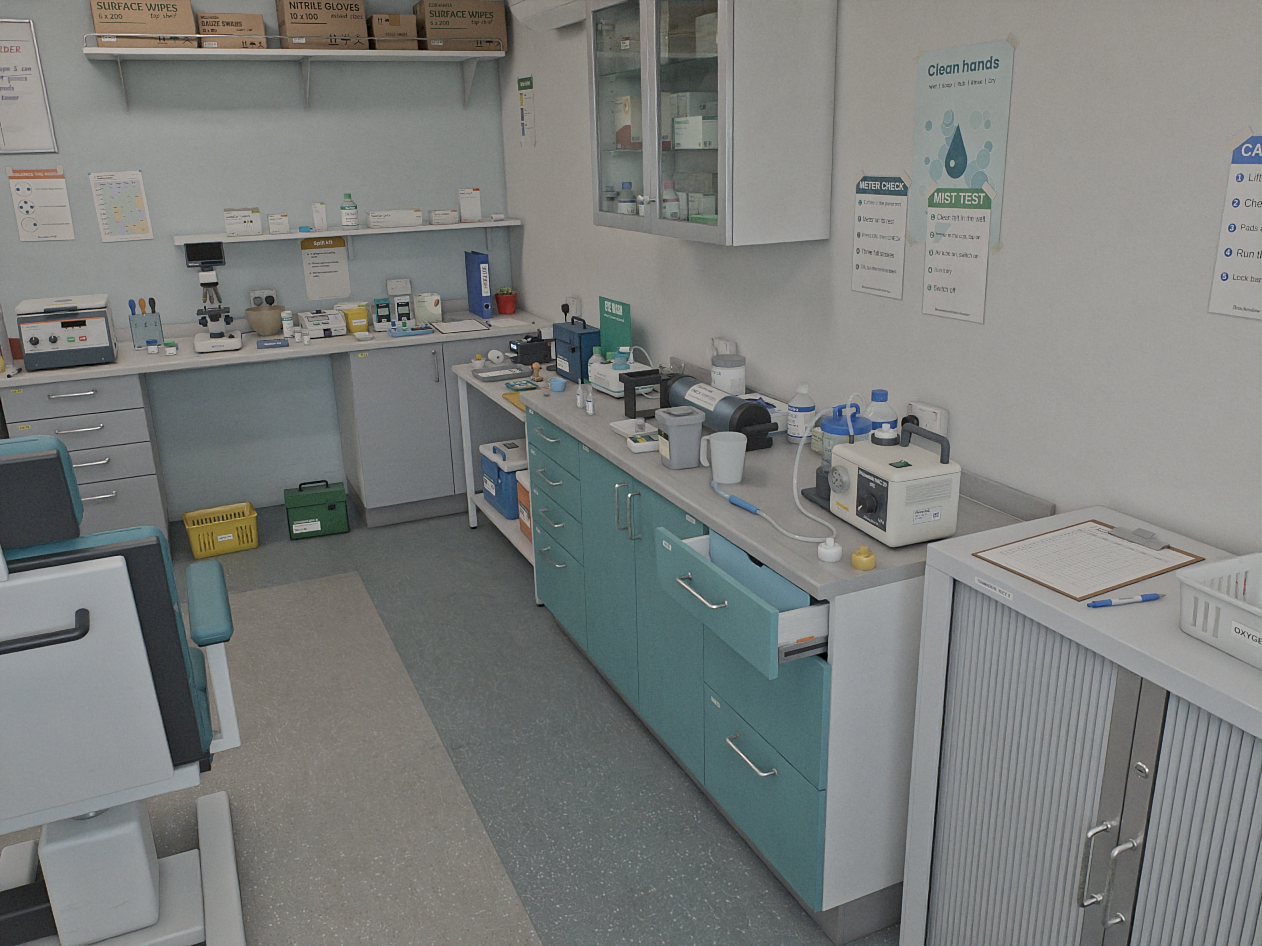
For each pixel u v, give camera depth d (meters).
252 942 2.299
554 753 2.979
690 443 2.601
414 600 4.012
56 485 1.600
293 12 4.334
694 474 2.576
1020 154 2.080
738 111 2.508
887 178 2.466
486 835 2.633
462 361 4.687
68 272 4.480
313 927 2.338
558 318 4.757
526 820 2.687
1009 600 1.672
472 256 4.977
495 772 2.897
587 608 3.233
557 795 2.787
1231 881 1.396
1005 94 2.091
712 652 2.438
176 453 4.874
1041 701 1.676
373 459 4.639
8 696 1.746
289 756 3.001
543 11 3.892
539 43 4.445
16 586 1.636
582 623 3.302
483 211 5.167
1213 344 1.755
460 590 4.091
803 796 2.139
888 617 2.020
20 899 2.238
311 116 4.714
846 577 1.951
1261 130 1.623
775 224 2.639
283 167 4.724
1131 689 1.498
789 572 2.013
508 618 3.837
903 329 2.500
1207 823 1.417
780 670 2.147
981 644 1.789
